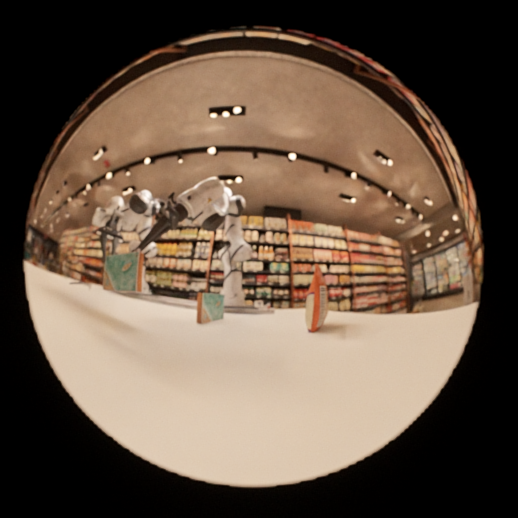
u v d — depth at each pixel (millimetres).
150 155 1304
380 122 584
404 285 2307
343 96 514
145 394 51
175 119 893
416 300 2620
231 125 1111
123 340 129
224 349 206
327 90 518
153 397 52
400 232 2874
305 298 2042
